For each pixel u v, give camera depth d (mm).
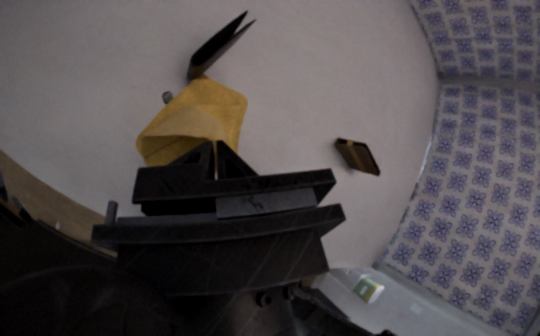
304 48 351
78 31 154
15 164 487
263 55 316
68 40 149
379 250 738
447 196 652
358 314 1421
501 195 408
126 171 248
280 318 55
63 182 191
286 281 55
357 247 613
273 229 63
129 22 197
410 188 765
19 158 132
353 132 466
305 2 328
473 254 436
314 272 58
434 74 761
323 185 79
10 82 93
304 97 374
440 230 620
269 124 350
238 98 312
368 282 1336
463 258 465
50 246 537
